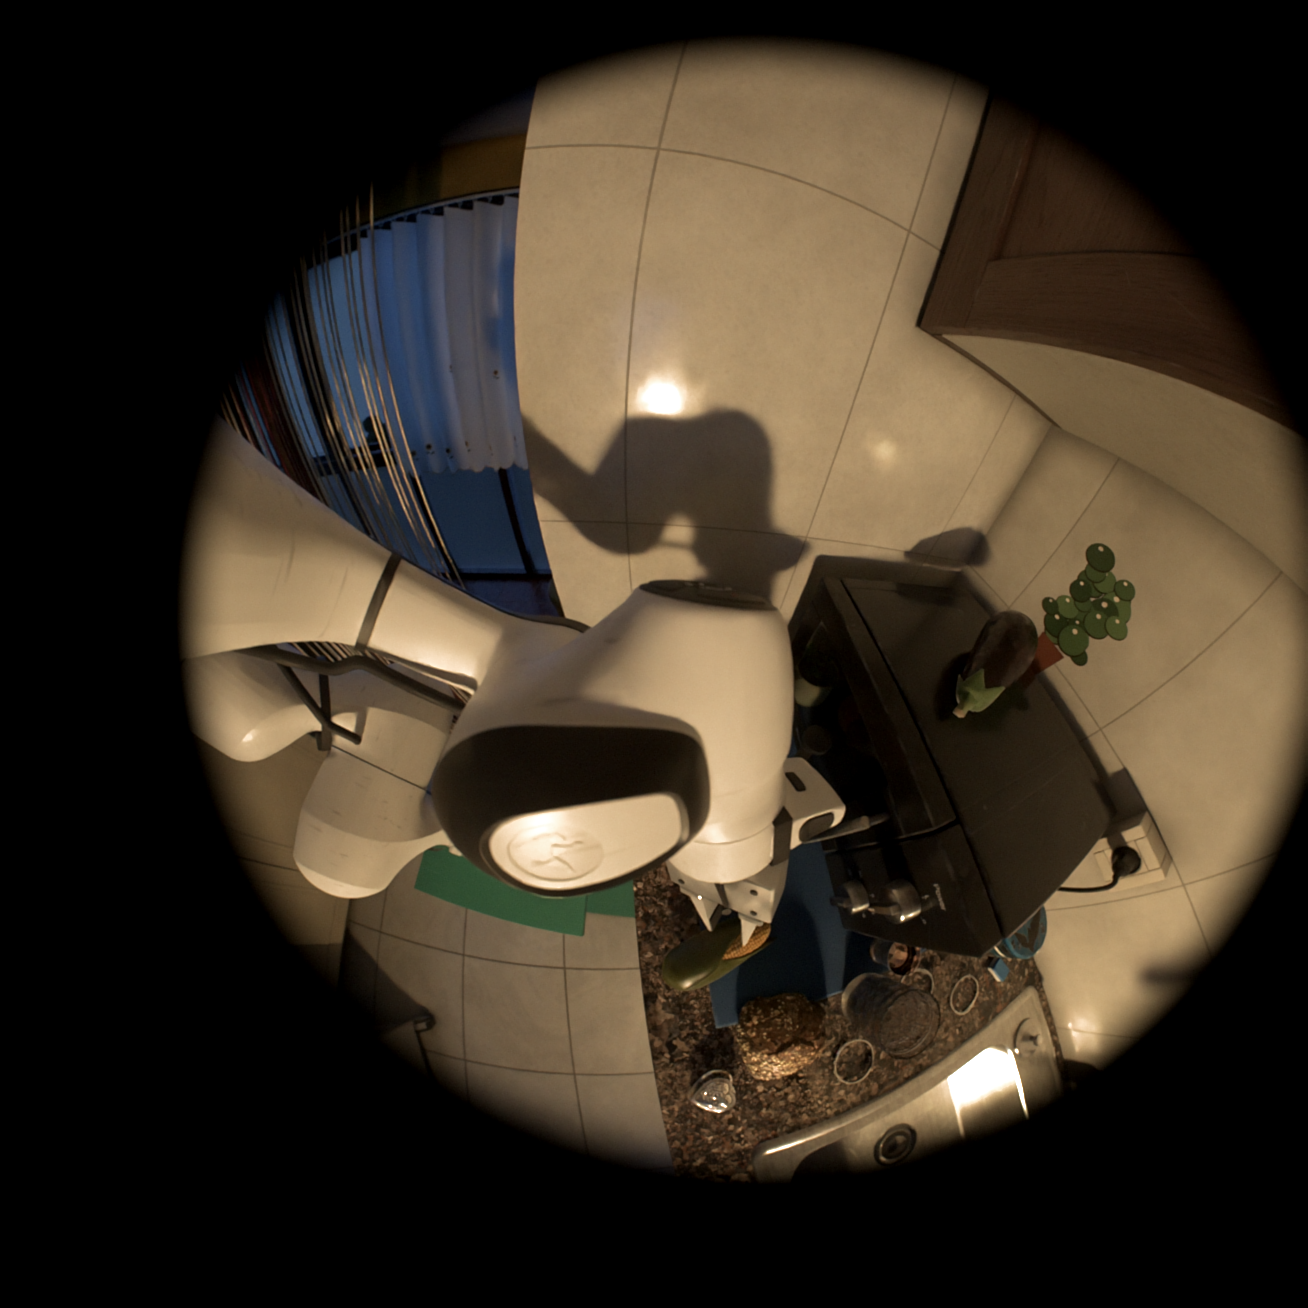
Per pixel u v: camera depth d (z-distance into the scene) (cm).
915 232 15.6
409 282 43.9
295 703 8.6
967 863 16.6
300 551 5.3
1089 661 29.2
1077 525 30.8
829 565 47.2
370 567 9.1
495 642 15.1
